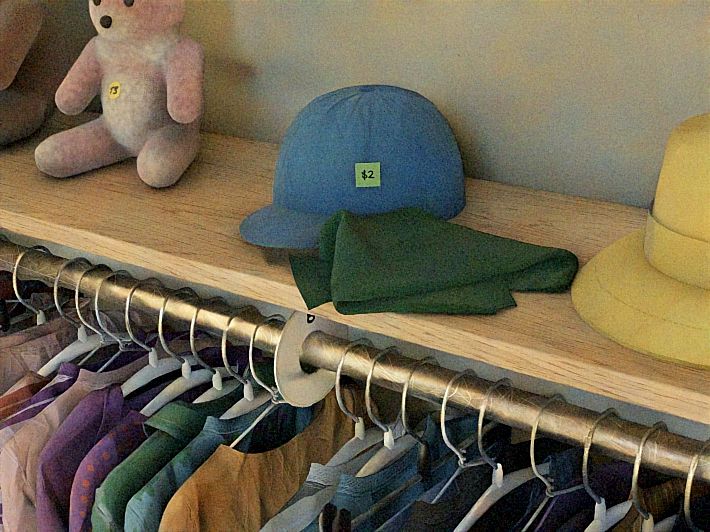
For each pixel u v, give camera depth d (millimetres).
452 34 1151
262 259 980
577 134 1099
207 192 1163
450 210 1057
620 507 860
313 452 1061
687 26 1003
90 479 1009
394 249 946
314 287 911
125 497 983
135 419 1039
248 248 1007
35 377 1124
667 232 819
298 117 1058
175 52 1197
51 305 1289
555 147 1117
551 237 1007
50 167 1205
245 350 1192
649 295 809
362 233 945
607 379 768
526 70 1112
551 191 1134
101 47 1220
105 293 1100
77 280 1123
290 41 1281
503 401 852
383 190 1012
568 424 821
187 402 1136
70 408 1086
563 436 825
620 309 815
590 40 1063
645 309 801
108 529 976
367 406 916
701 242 794
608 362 775
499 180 1167
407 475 969
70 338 1209
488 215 1067
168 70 1197
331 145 1015
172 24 1197
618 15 1039
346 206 1012
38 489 1030
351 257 906
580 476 987
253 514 1012
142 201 1143
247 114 1351
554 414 828
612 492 931
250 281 950
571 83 1087
